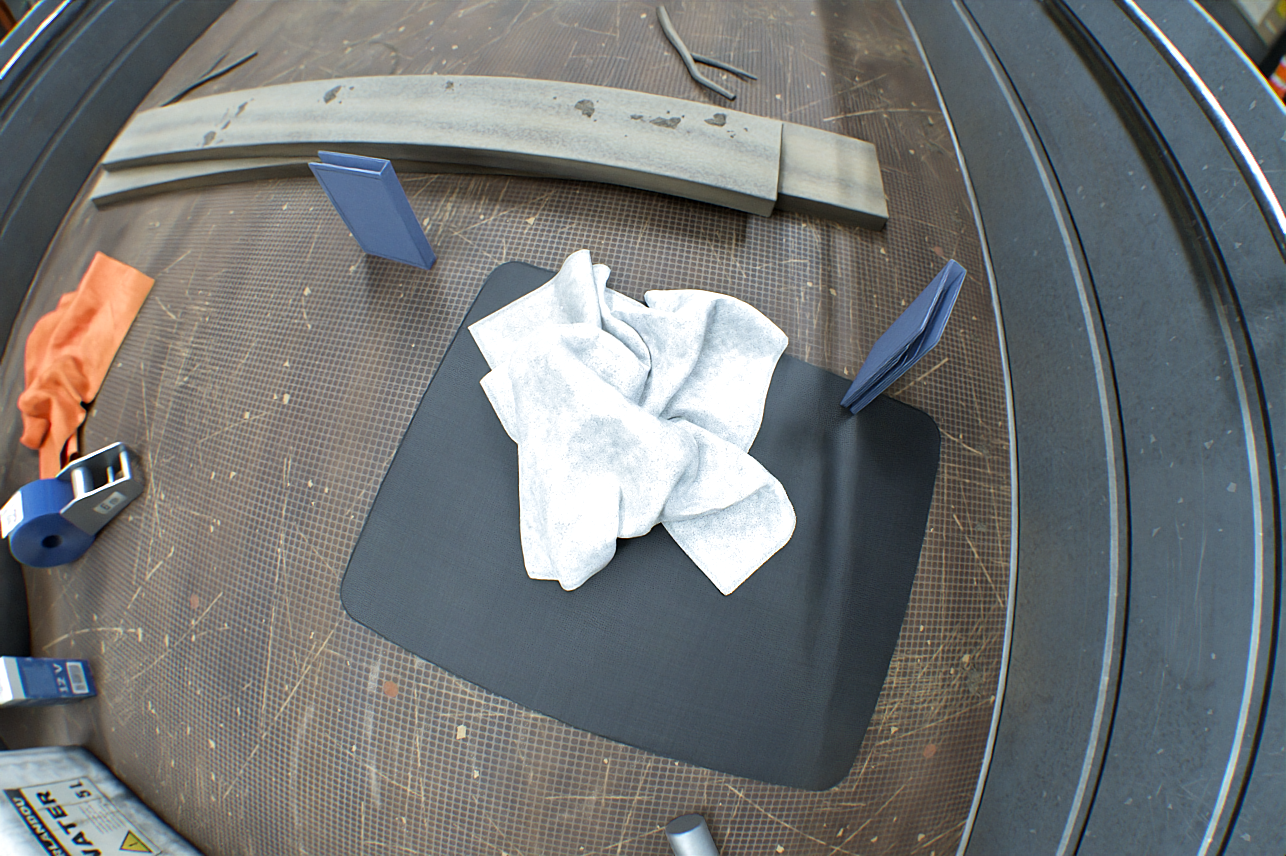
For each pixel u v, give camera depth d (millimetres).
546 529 273
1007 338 359
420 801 238
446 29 468
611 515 269
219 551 278
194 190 385
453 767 249
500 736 258
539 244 366
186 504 286
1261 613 87
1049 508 279
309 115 358
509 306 343
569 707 265
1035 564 280
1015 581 300
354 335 336
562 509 269
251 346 330
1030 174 322
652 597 289
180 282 347
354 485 302
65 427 271
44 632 220
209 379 319
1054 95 273
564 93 365
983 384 348
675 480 267
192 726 230
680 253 368
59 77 262
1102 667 188
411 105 359
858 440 326
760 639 283
